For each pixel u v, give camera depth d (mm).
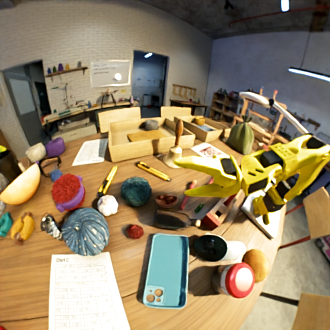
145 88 5067
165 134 586
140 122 622
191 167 136
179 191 297
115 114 794
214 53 2133
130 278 112
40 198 186
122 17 871
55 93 1212
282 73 920
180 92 2734
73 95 1487
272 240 141
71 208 178
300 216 674
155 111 4547
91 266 111
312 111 668
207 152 485
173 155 368
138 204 225
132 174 335
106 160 378
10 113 702
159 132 573
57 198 151
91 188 268
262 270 82
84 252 104
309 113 736
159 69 4658
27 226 100
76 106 1294
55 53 749
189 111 1117
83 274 93
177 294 91
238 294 54
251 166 121
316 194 210
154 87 5262
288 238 515
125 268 126
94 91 1713
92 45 1047
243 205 237
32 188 162
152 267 134
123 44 1325
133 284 103
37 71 1401
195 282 109
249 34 987
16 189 111
